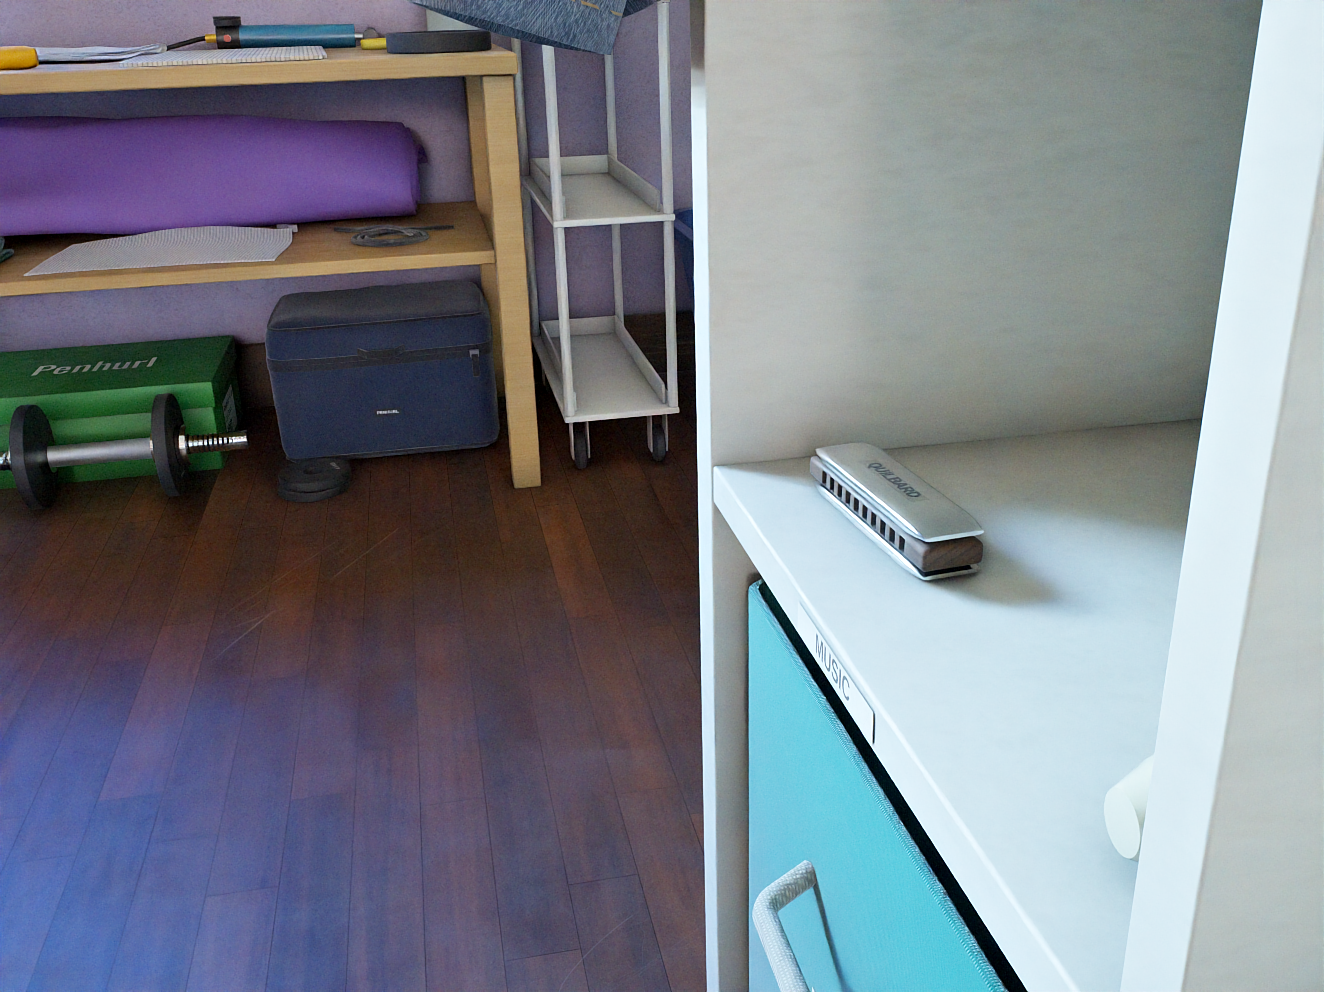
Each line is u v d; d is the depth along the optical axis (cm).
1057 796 32.1
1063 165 53.4
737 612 58.3
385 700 110.0
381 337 160.7
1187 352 57.9
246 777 99.6
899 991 40.5
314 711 108.6
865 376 55.1
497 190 142.4
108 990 78.4
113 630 123.8
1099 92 52.5
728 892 64.3
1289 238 17.4
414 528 145.6
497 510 150.0
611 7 44.6
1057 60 51.6
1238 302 18.6
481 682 112.4
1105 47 51.8
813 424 55.5
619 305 193.7
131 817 95.1
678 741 102.7
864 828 42.4
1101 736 34.6
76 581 134.7
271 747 103.6
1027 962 28.0
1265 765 20.4
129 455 153.9
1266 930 21.9
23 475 147.1
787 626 57.3
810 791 48.8
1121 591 42.7
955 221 53.3
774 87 49.7
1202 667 20.5
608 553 137.6
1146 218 55.0
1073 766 33.3
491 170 141.5
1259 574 19.0
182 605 128.6
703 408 55.5
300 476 155.9
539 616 124.1
